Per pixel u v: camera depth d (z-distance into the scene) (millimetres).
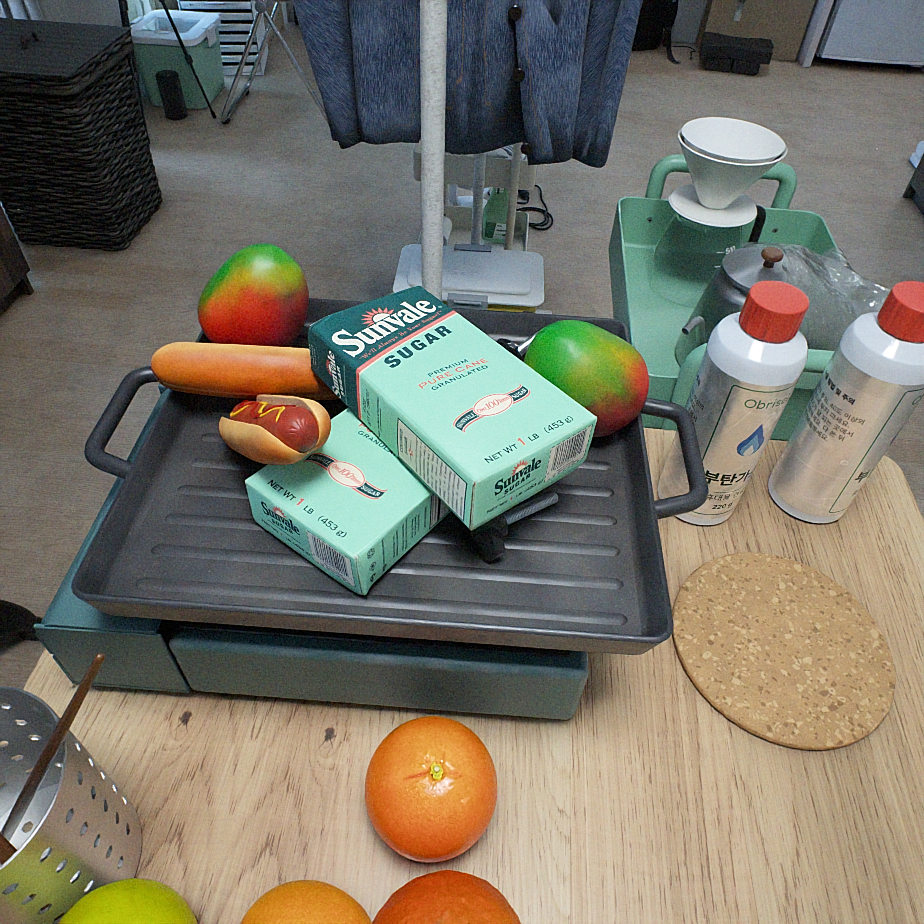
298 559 432
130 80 2121
